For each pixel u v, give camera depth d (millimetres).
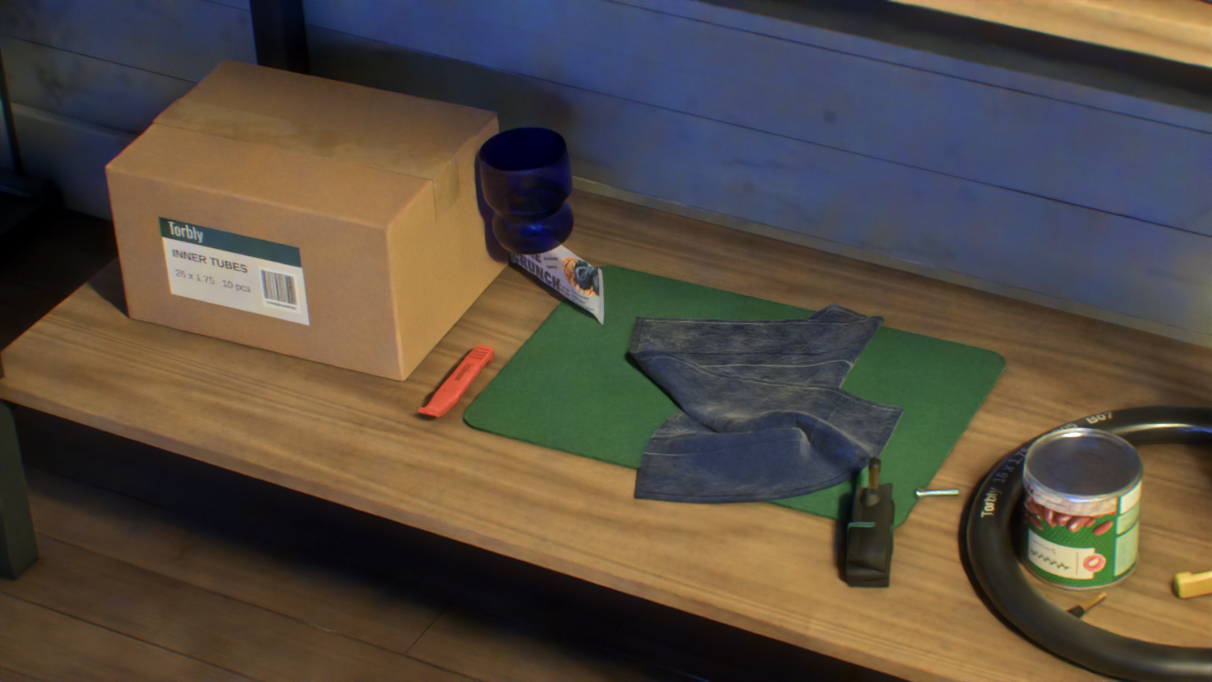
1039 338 2892
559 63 3119
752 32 2982
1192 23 2011
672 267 3021
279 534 3058
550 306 2974
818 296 2967
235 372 2906
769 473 2719
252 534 3060
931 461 2736
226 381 2894
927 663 2518
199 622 2951
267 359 2921
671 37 3032
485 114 2941
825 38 2942
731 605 2590
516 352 2912
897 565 2624
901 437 2767
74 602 2984
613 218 3099
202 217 2873
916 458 2741
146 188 2884
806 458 2736
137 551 3046
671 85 3063
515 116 3186
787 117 3013
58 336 2969
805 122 3006
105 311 3002
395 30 3204
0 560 3008
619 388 2850
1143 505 2677
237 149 2908
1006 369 2853
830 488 2710
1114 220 2889
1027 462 2579
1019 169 2911
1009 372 2849
